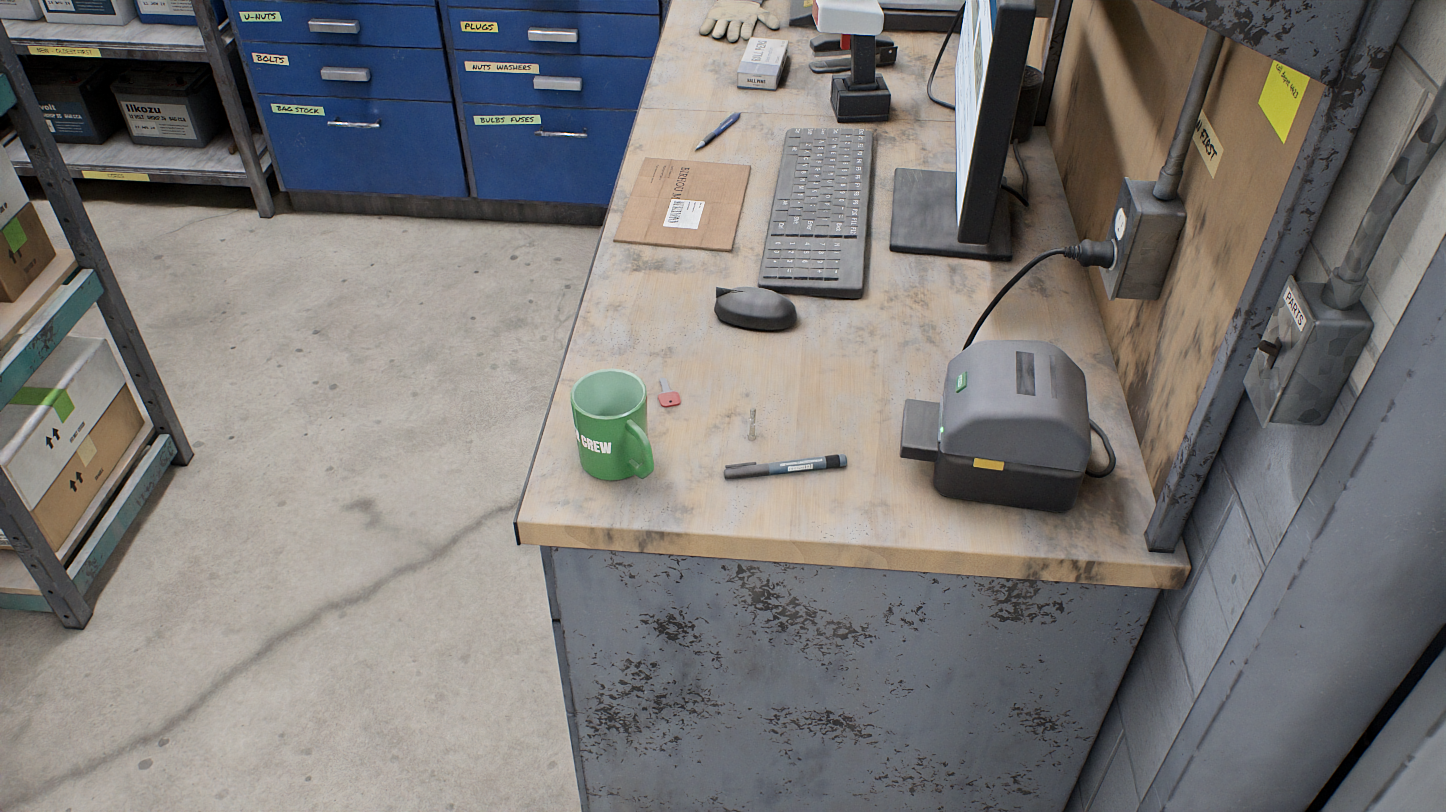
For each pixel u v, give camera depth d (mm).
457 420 2592
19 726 1976
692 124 1802
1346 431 827
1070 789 1410
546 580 1247
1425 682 947
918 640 1228
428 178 3111
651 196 1623
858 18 1696
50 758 1929
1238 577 1002
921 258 1512
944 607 1185
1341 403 837
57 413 2101
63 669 2067
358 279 3021
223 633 2131
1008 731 1334
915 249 1513
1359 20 755
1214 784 1114
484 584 2224
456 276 3034
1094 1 1538
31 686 2039
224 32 3001
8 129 3443
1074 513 1156
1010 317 1412
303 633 2132
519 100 2923
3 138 3336
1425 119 714
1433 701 935
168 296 2958
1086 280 1474
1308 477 882
